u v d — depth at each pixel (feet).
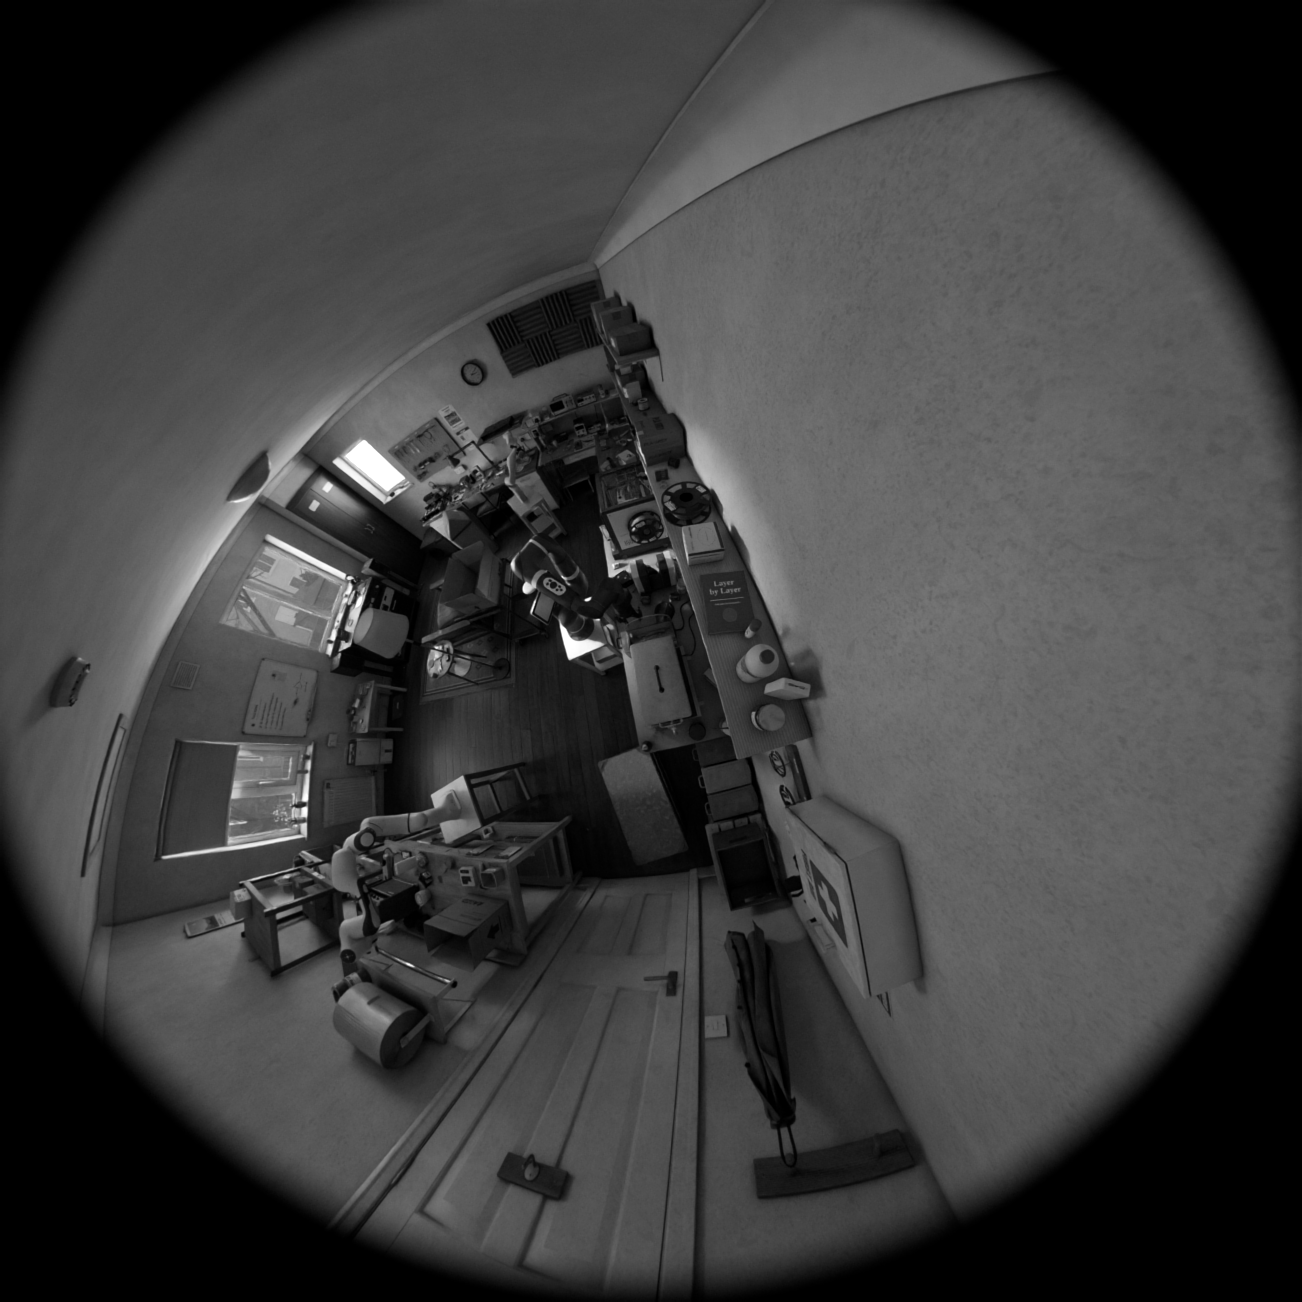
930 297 0.277
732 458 2.056
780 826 3.252
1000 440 0.310
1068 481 0.200
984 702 0.495
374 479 8.396
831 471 0.994
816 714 1.760
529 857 4.927
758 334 0.999
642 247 1.621
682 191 0.683
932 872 0.624
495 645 8.622
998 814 0.403
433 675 6.405
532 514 11.043
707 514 2.992
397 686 8.962
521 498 8.066
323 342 0.888
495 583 6.079
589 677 7.490
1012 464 0.304
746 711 2.074
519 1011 1.556
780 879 3.627
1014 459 0.295
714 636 2.397
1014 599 0.382
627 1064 0.975
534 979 2.101
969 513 0.459
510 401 7.489
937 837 0.636
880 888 0.792
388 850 3.572
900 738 0.899
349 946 1.210
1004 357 0.215
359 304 0.796
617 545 4.847
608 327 3.207
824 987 1.389
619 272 2.816
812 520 1.282
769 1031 0.965
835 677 1.425
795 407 1.038
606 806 5.937
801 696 1.670
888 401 0.569
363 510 8.436
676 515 3.013
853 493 0.911
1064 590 0.256
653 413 3.818
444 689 8.346
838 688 1.408
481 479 9.435
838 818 1.338
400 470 8.195
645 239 1.467
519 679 7.910
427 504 9.643
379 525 9.304
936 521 0.575
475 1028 1.204
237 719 3.233
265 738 3.847
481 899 2.945
